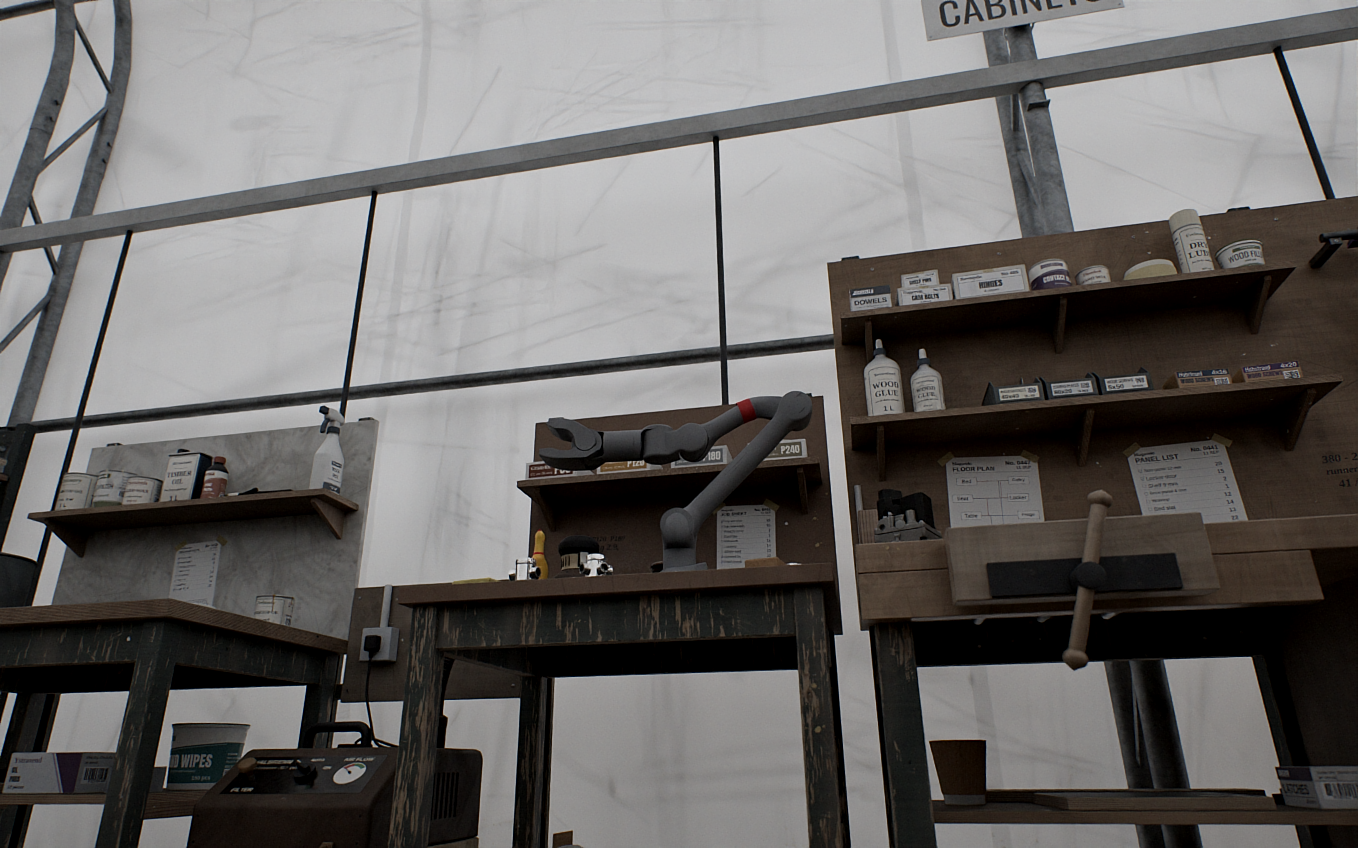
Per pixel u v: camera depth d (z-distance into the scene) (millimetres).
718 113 2633
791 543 2053
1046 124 2380
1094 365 2046
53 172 3774
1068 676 2160
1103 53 2409
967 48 2932
